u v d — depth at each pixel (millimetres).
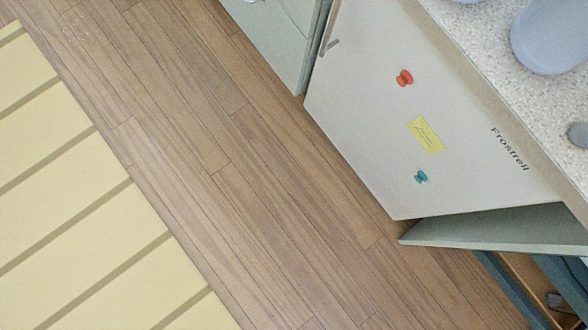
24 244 1247
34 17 1375
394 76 728
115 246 1265
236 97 1378
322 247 1316
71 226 1266
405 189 1036
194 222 1300
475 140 640
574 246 563
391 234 1338
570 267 953
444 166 782
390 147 947
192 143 1342
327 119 1215
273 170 1346
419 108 724
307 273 1299
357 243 1326
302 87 1233
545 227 671
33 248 1247
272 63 1257
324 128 1300
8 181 1275
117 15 1397
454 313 1310
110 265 1255
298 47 982
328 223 1330
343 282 1302
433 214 984
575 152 454
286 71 1187
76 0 1395
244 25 1252
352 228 1333
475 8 475
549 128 456
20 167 1285
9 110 1312
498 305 1324
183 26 1407
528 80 464
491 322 1314
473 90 492
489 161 644
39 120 1312
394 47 668
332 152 1370
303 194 1340
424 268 1328
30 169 1286
